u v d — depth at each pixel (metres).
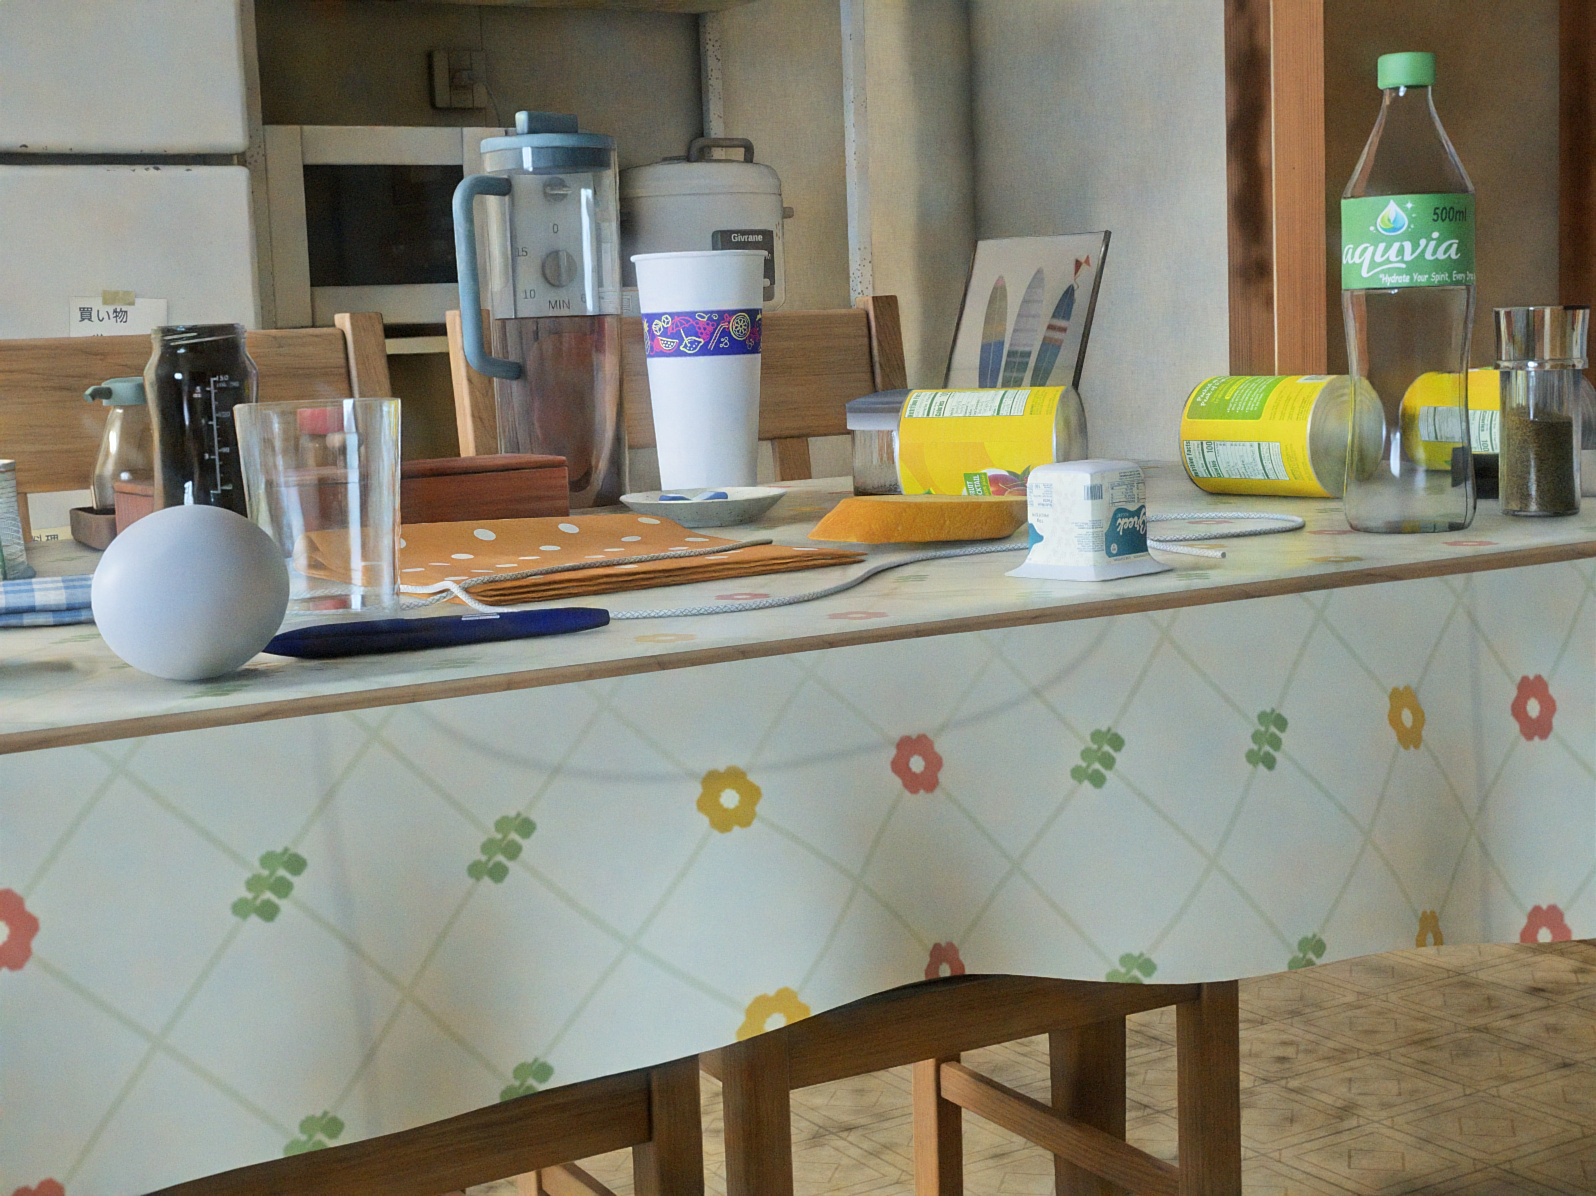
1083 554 1.044
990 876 0.940
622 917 0.852
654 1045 0.855
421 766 0.816
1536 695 1.108
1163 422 3.502
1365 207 1.172
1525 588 1.105
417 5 3.326
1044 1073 2.493
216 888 0.771
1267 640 1.019
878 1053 1.491
